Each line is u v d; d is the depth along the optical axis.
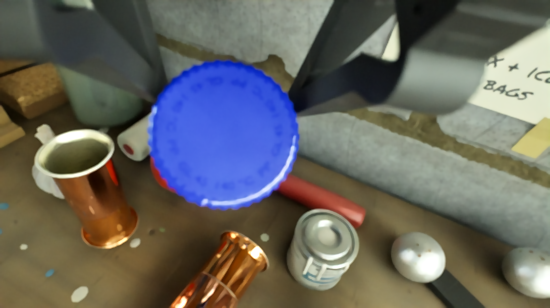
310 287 0.241
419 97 0.063
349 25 0.093
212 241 0.264
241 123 0.097
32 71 0.370
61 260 0.236
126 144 0.304
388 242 0.287
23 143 0.320
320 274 0.218
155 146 0.093
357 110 0.299
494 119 0.247
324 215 0.241
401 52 0.061
